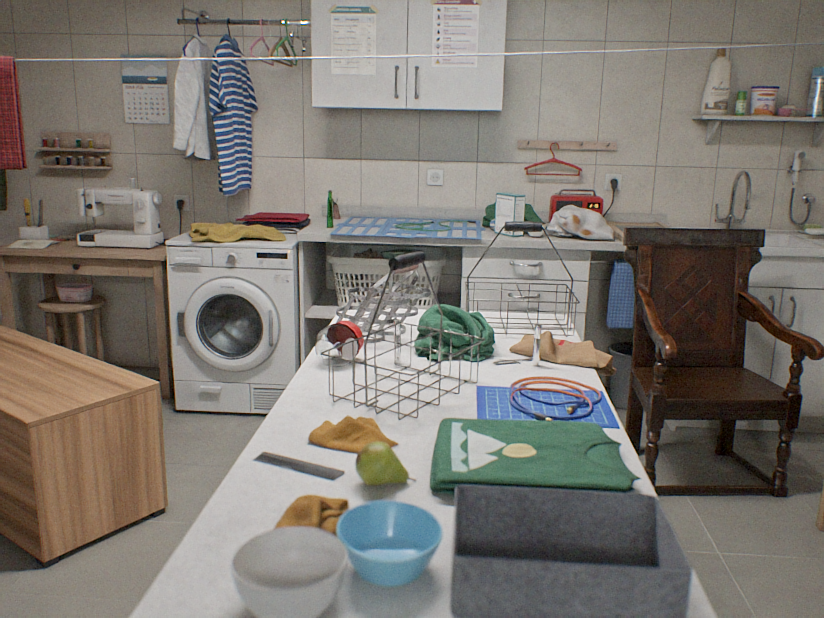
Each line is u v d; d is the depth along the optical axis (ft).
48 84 13.093
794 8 11.950
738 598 7.683
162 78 12.892
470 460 4.459
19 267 12.313
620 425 5.273
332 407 5.492
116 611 7.290
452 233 11.593
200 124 11.767
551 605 3.146
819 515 9.011
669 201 12.817
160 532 8.672
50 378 8.780
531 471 4.297
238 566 3.251
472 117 12.714
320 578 3.369
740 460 10.604
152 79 12.908
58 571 7.903
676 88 12.369
